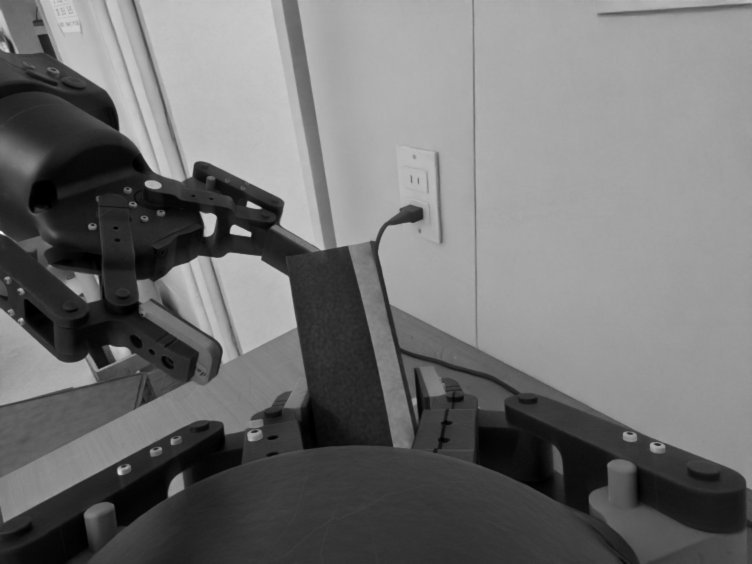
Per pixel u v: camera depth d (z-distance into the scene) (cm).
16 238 24.3
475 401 13.6
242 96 165.5
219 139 165.2
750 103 35.4
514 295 60.0
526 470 12.9
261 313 197.6
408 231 69.6
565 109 46.0
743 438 45.3
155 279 24.6
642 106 40.9
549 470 12.9
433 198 63.1
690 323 44.9
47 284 19.5
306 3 68.2
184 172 166.4
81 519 9.4
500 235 57.9
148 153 156.9
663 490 8.9
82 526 9.4
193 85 154.7
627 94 41.4
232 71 160.9
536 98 47.7
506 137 52.1
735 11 34.0
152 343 19.9
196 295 182.5
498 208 56.6
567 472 11.2
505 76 49.4
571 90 44.8
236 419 61.7
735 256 40.0
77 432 133.8
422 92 58.5
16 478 57.2
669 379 48.7
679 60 37.6
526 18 45.4
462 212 61.2
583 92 44.1
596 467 10.4
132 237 23.3
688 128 39.0
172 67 149.4
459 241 63.6
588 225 48.8
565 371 58.5
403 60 58.8
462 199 60.3
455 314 70.0
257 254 29.2
